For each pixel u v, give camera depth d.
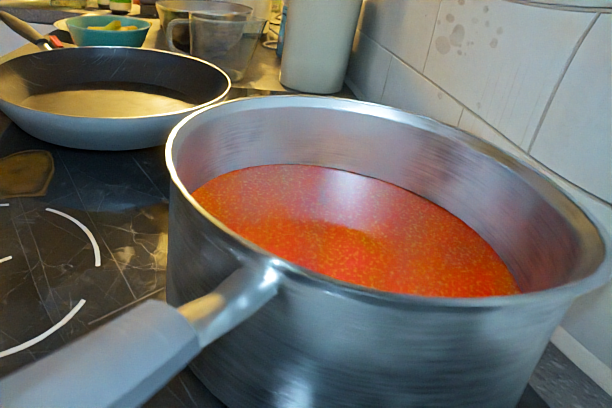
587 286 0.148
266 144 0.327
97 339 0.106
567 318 0.261
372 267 0.233
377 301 0.140
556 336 0.263
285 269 0.150
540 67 0.293
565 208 0.201
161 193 0.379
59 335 0.238
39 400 0.086
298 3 0.654
